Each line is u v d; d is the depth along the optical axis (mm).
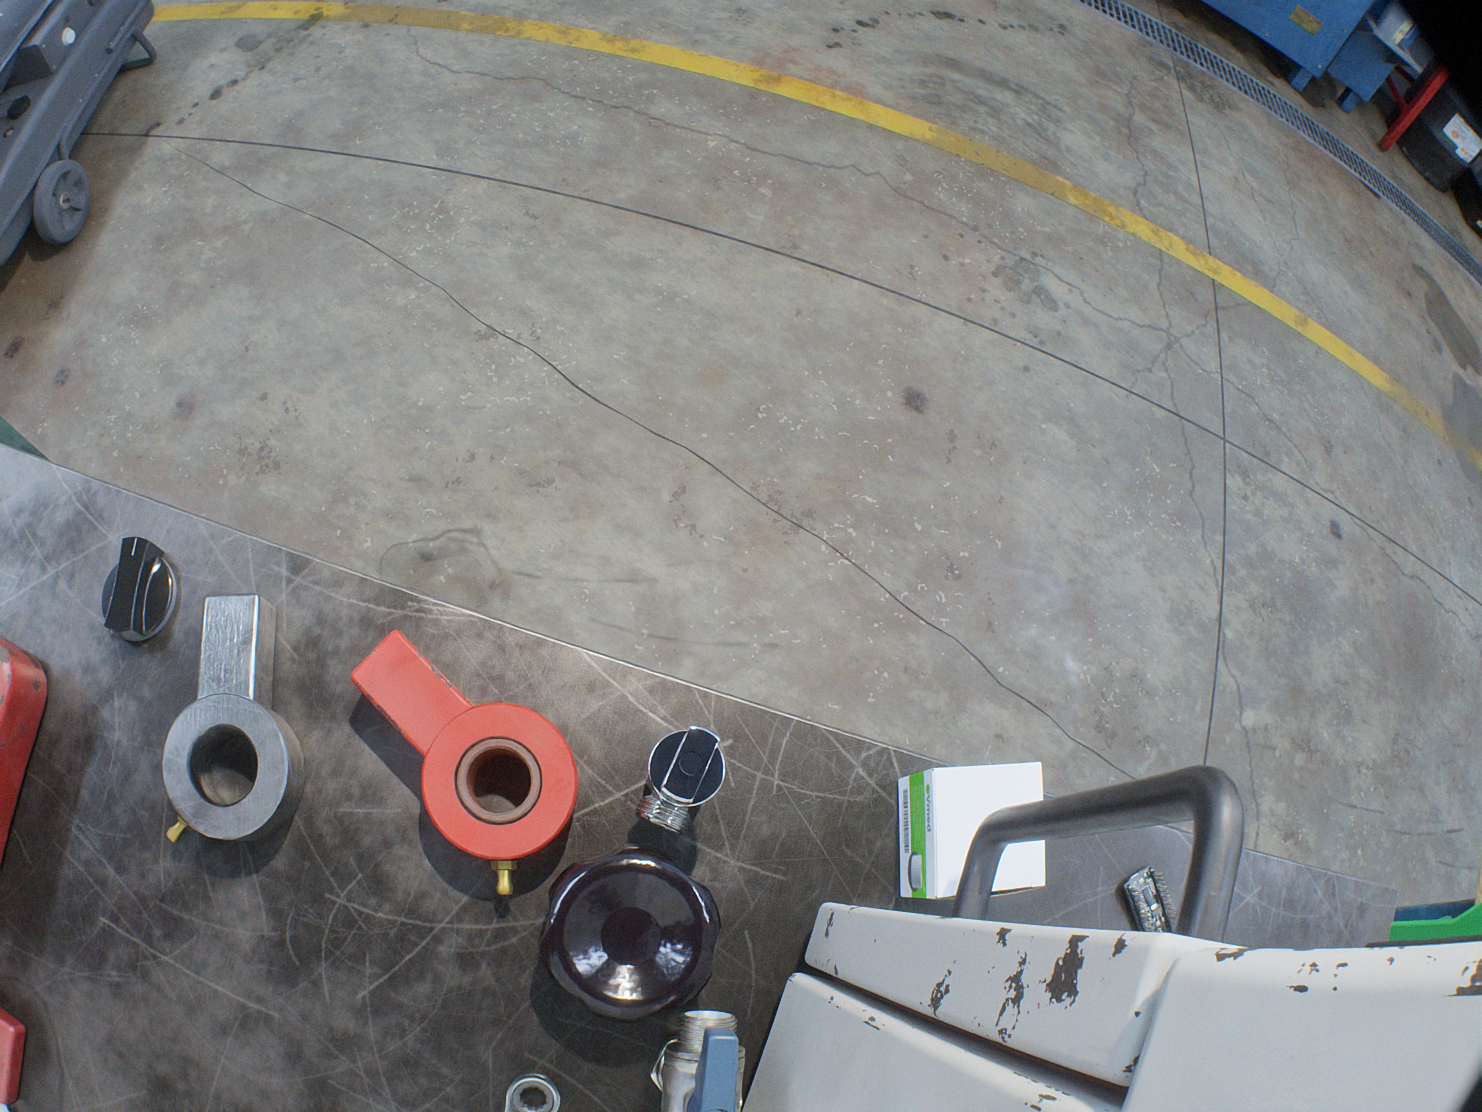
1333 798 1181
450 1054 324
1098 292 1431
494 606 1204
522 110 1470
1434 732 1227
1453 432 1461
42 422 1250
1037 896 353
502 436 1274
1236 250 1519
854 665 1207
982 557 1263
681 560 1236
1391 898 354
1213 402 1385
